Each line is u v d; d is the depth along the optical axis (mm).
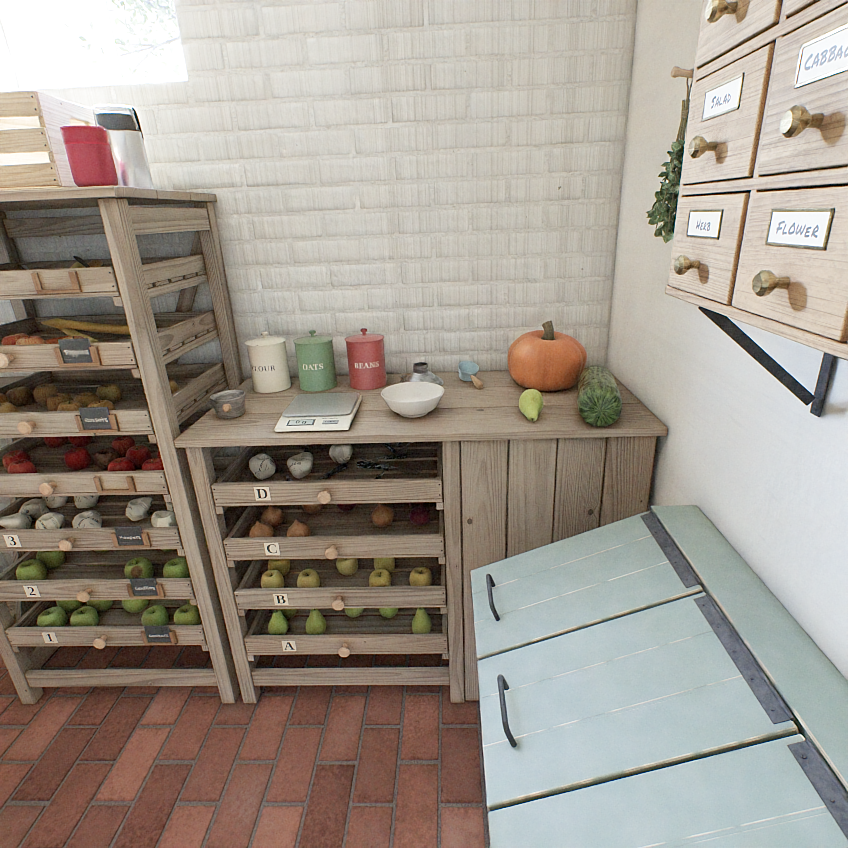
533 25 1440
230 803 1400
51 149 1195
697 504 1145
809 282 449
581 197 1594
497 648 961
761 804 598
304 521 1639
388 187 1597
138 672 1661
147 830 1347
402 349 1780
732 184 571
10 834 1350
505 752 779
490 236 1640
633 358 1519
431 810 1364
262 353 1613
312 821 1351
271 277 1705
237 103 1530
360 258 1678
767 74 504
